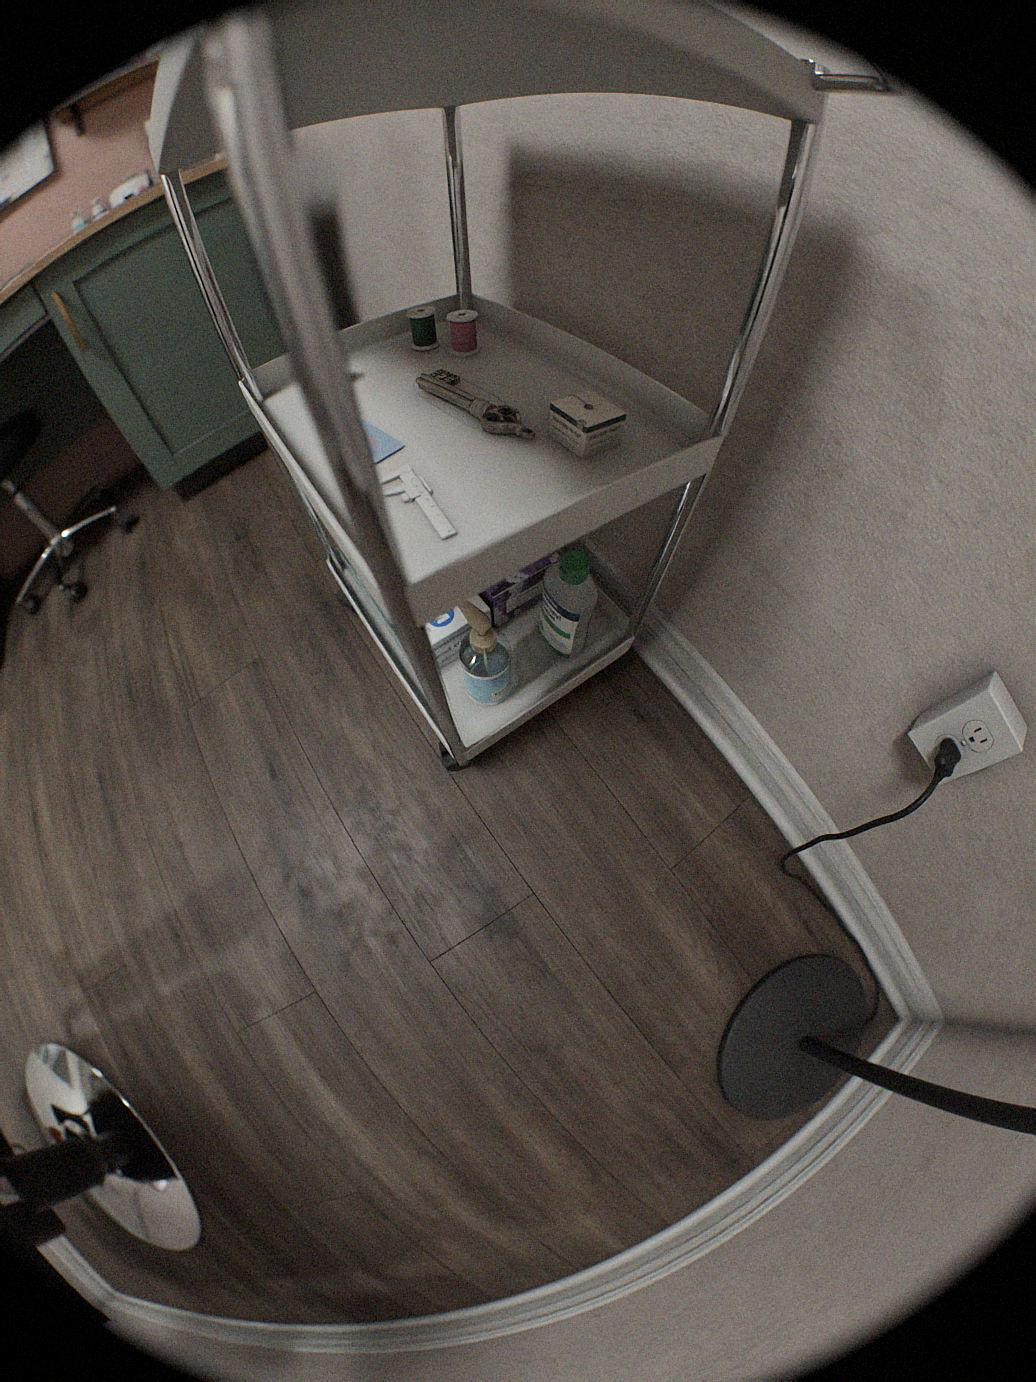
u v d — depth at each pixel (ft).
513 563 0.934
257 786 2.206
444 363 1.347
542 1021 1.760
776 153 0.343
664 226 0.791
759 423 1.090
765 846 2.019
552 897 1.984
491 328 1.464
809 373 0.829
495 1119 1.559
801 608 1.386
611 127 0.546
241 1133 1.440
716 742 2.217
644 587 1.715
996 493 0.537
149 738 2.319
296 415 1.263
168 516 3.078
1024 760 0.712
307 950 1.891
